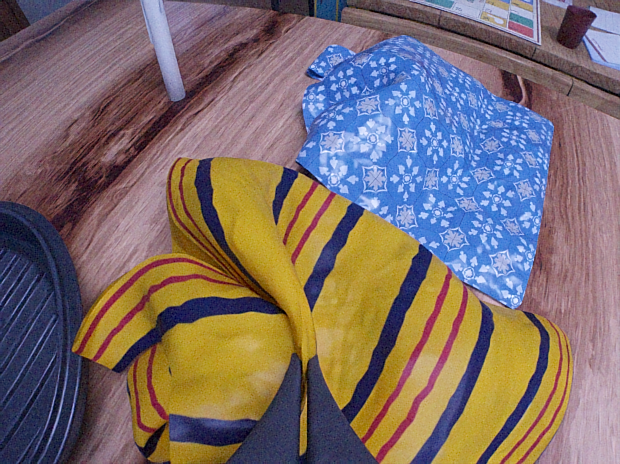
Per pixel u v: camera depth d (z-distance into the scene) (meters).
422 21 0.611
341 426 0.089
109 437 0.223
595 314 0.272
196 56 0.494
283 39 0.515
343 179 0.303
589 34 0.590
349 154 0.304
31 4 1.434
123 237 0.321
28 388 0.206
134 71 0.481
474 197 0.340
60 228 0.327
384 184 0.307
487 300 0.285
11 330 0.229
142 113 0.422
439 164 0.336
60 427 0.170
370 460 0.075
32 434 0.189
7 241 0.274
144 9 0.330
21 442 0.186
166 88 0.419
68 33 0.596
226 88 0.444
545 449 0.214
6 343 0.223
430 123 0.328
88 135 0.404
